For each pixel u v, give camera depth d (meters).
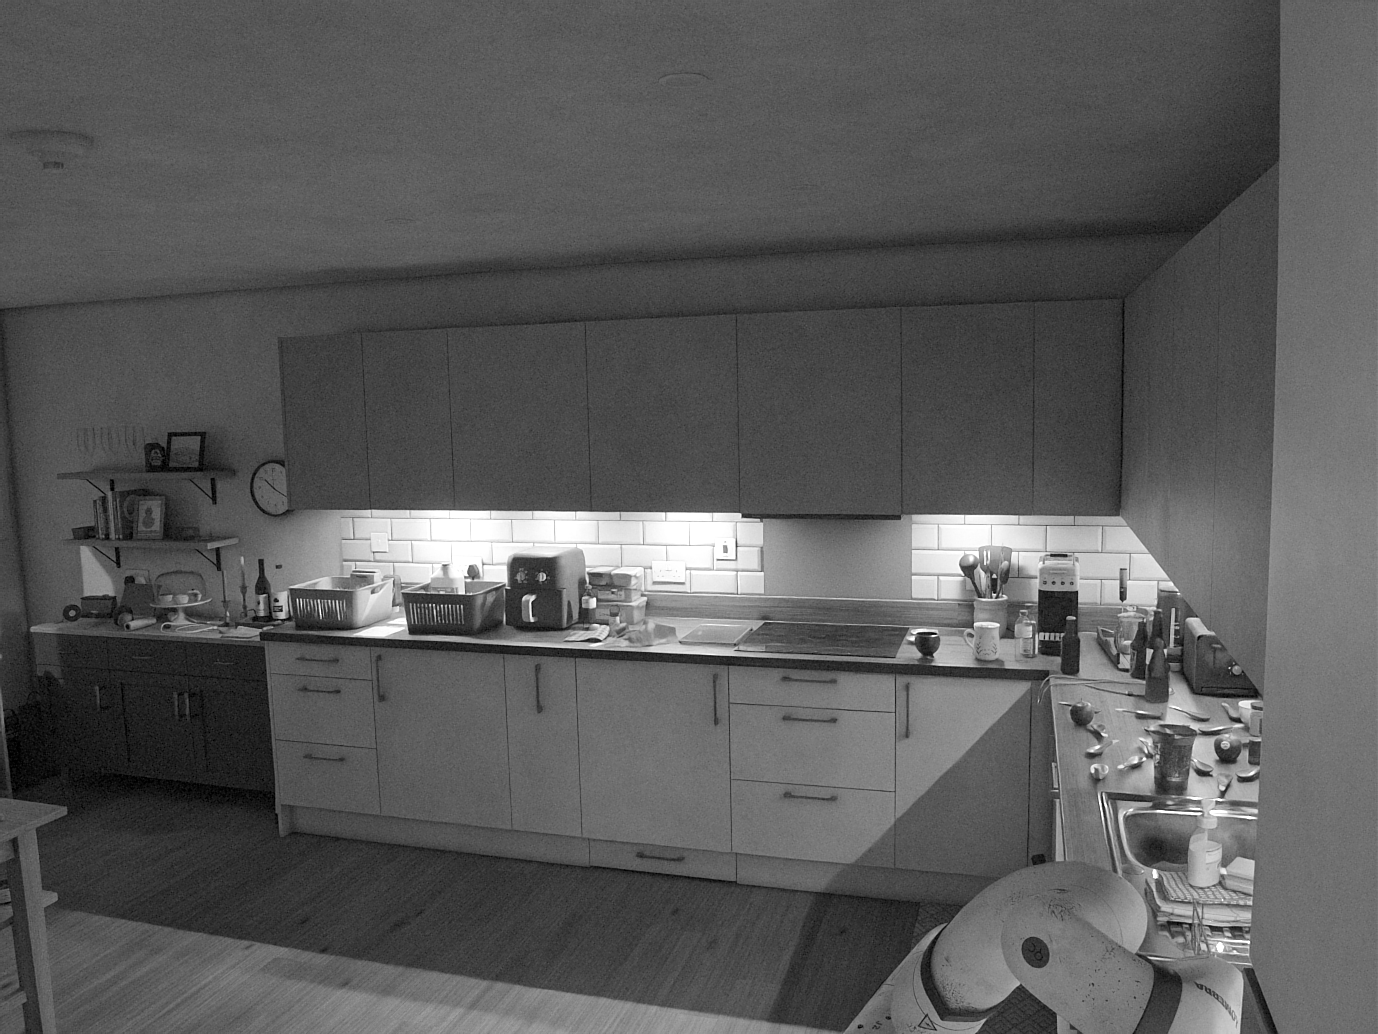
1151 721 3.029
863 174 2.801
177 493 5.357
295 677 4.546
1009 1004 3.242
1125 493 3.567
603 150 2.464
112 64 1.714
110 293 5.051
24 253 3.690
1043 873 1.039
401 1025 3.217
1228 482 1.783
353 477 4.596
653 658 4.037
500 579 4.875
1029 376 3.761
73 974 3.513
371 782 4.494
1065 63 1.857
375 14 1.547
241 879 4.245
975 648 3.787
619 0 1.524
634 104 2.080
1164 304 2.604
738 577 4.554
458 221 3.379
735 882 4.151
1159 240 3.941
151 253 3.822
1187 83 1.981
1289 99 0.495
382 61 1.765
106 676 5.090
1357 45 0.390
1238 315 1.703
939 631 4.257
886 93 2.037
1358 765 0.388
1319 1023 0.425
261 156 2.406
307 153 2.396
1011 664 3.713
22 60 1.669
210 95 1.916
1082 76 1.936
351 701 4.477
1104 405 3.700
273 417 5.140
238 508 5.259
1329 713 0.427
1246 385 1.642
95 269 4.185
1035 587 4.204
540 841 4.366
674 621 4.576
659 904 3.983
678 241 3.950
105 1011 3.291
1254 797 2.438
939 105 2.129
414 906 4.000
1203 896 1.900
